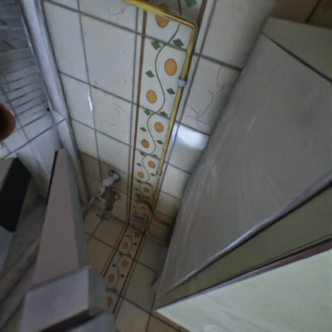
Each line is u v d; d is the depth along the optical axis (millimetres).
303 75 99
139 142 510
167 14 273
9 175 74
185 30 294
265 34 218
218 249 132
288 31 145
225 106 330
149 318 701
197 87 345
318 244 59
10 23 366
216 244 139
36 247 711
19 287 664
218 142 276
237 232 112
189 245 229
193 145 439
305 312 94
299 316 100
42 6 367
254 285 98
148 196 681
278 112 113
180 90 342
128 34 335
